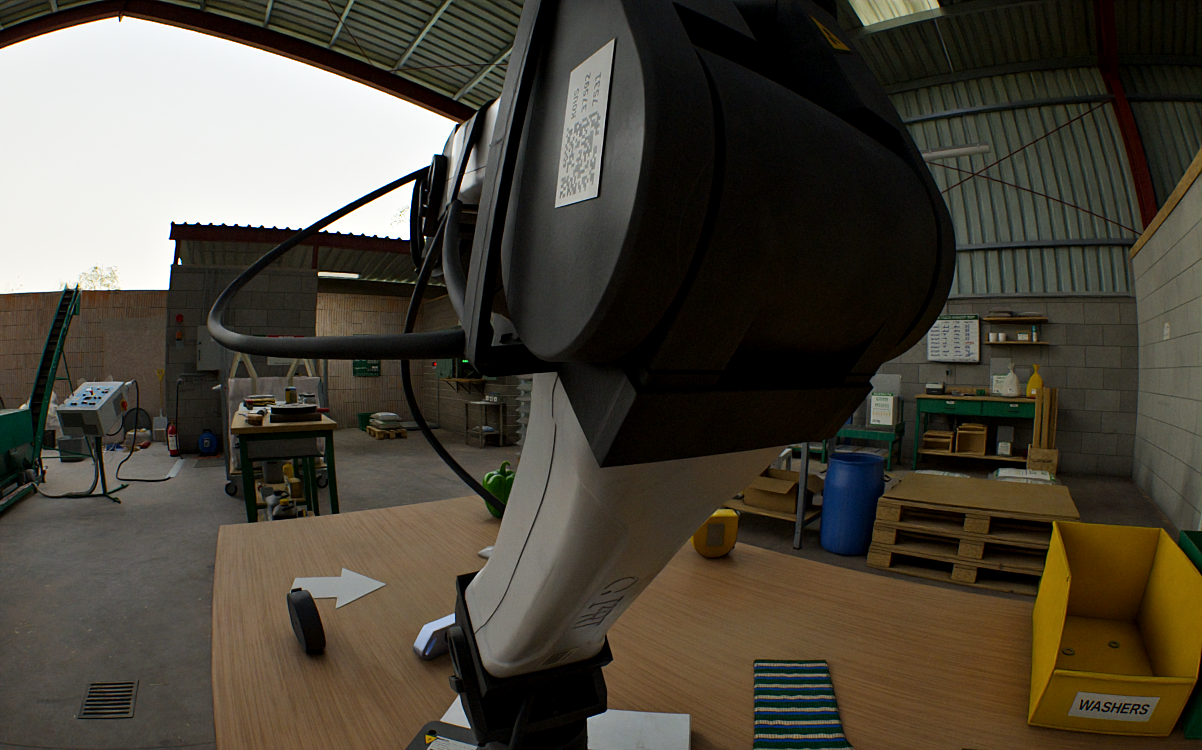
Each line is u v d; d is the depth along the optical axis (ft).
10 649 1.993
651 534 0.419
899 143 0.308
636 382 0.252
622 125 0.184
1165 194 8.594
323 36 17.990
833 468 8.932
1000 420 14.694
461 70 21.886
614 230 0.192
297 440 6.752
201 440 15.892
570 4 0.235
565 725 0.763
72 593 3.994
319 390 24.689
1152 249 7.674
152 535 7.245
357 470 16.005
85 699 2.256
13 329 11.755
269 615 1.446
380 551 2.284
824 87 0.311
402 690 1.177
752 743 0.985
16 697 1.454
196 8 13.249
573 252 0.228
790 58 0.336
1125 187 10.094
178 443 15.346
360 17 16.986
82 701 2.197
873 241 0.247
